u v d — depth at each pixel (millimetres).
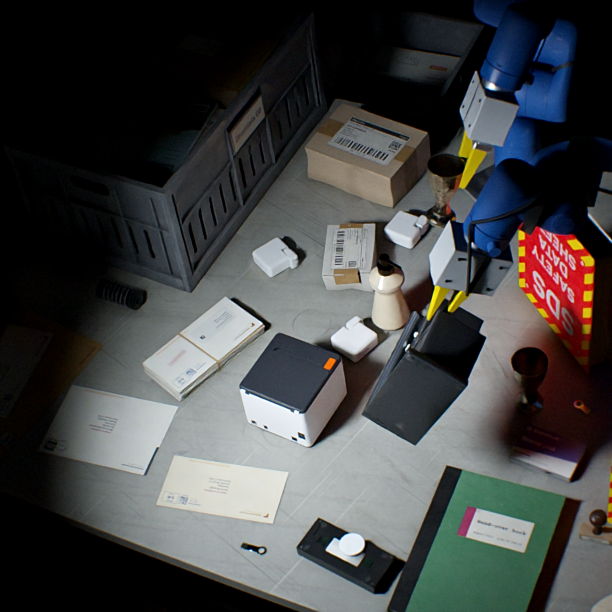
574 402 2479
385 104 3355
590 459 2396
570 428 2446
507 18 2192
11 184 4258
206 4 3022
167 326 2728
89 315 2774
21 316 2793
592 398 2483
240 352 2657
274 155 2937
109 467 2515
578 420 2455
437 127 3019
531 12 2192
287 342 2514
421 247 2785
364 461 2456
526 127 2678
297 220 2880
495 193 1967
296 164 2995
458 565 2261
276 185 2958
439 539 2299
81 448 2549
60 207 2809
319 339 2657
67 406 2620
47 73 4616
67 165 2663
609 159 2023
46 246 2923
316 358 2481
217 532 2393
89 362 2690
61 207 2807
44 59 4671
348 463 2457
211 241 2814
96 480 2499
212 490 2452
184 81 2936
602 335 2464
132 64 3037
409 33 3524
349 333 2616
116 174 2625
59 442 2565
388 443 2475
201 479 2471
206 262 2797
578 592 2226
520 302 2656
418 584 2247
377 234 2824
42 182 2775
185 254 2711
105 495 2474
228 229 2841
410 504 2383
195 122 2866
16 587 3061
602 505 2330
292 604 2292
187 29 3020
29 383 2671
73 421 2594
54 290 2833
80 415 2602
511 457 2401
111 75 2977
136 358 2682
